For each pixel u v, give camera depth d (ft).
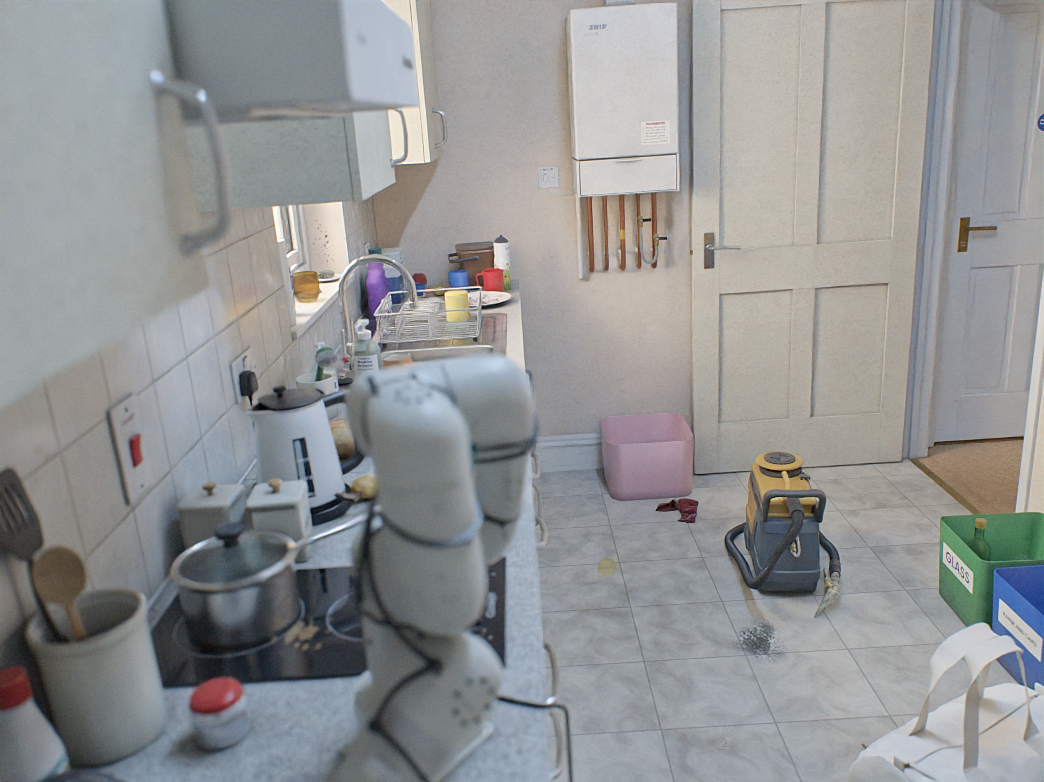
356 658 3.770
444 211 12.189
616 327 12.710
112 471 4.072
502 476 2.805
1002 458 12.691
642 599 9.673
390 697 2.337
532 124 11.853
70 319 1.786
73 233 1.820
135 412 4.288
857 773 6.232
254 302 6.413
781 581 9.364
